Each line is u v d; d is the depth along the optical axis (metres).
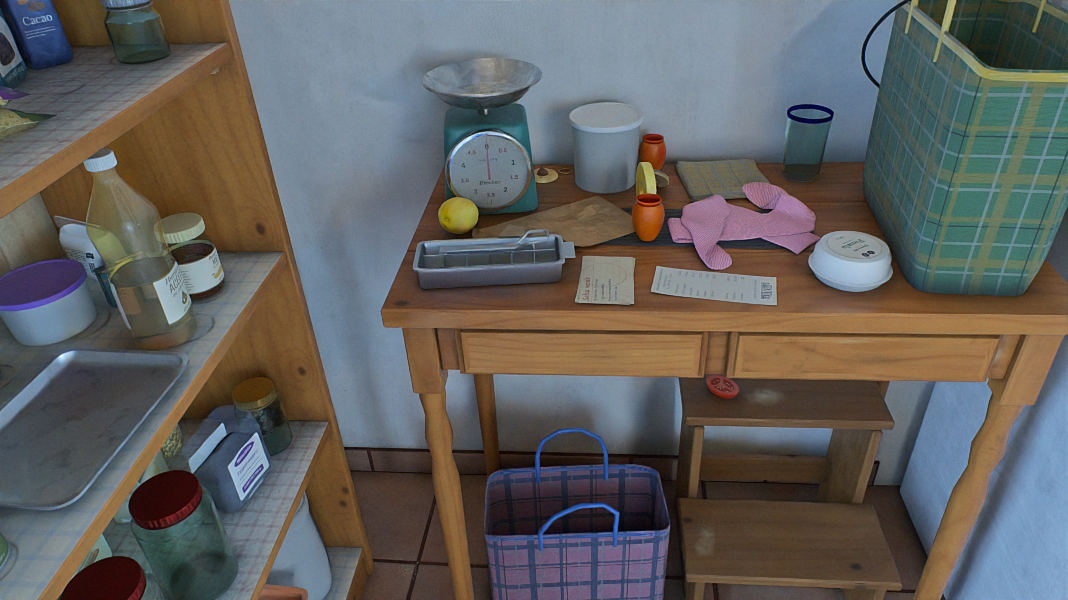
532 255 1.094
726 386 1.504
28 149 0.730
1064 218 1.164
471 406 1.830
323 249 1.610
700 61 1.325
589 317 1.020
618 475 1.544
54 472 0.833
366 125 1.443
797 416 1.456
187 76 0.941
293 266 1.259
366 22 1.334
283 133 1.466
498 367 1.096
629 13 1.289
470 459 1.920
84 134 0.759
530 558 1.424
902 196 1.047
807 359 1.043
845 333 1.019
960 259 0.975
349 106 1.424
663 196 1.298
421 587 1.679
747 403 1.493
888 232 1.116
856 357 1.034
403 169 1.489
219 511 1.269
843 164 1.375
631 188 1.330
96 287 1.166
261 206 1.191
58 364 0.984
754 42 1.300
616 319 1.018
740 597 1.622
